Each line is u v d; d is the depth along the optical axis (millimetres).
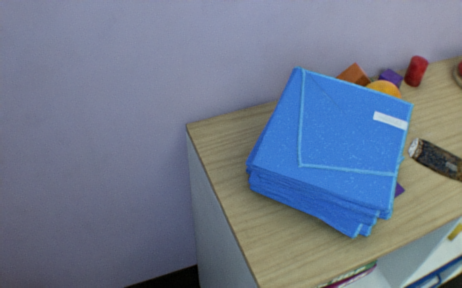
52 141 657
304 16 676
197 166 734
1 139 608
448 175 671
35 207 756
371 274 934
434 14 802
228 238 646
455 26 862
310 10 671
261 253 571
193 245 1122
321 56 766
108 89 629
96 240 921
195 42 630
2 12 466
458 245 986
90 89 614
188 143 760
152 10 559
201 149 698
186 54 641
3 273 875
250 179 606
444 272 1247
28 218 771
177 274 1207
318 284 548
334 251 575
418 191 651
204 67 675
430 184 661
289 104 605
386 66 870
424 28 824
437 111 788
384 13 743
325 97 602
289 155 560
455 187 658
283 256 568
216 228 724
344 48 774
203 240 926
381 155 555
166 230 1007
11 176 673
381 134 573
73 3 502
